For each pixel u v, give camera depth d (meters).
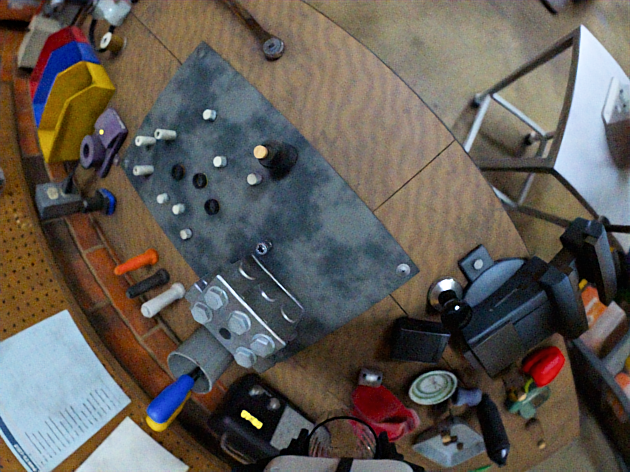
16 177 0.342
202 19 0.370
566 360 0.329
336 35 0.331
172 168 0.435
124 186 0.494
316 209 0.396
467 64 0.970
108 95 0.448
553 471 0.477
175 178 0.438
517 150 1.000
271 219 0.417
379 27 1.035
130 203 0.498
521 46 0.839
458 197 0.344
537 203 1.020
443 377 0.399
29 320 0.255
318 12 0.327
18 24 0.401
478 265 0.335
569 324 0.213
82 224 0.503
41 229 0.365
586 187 0.298
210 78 0.390
